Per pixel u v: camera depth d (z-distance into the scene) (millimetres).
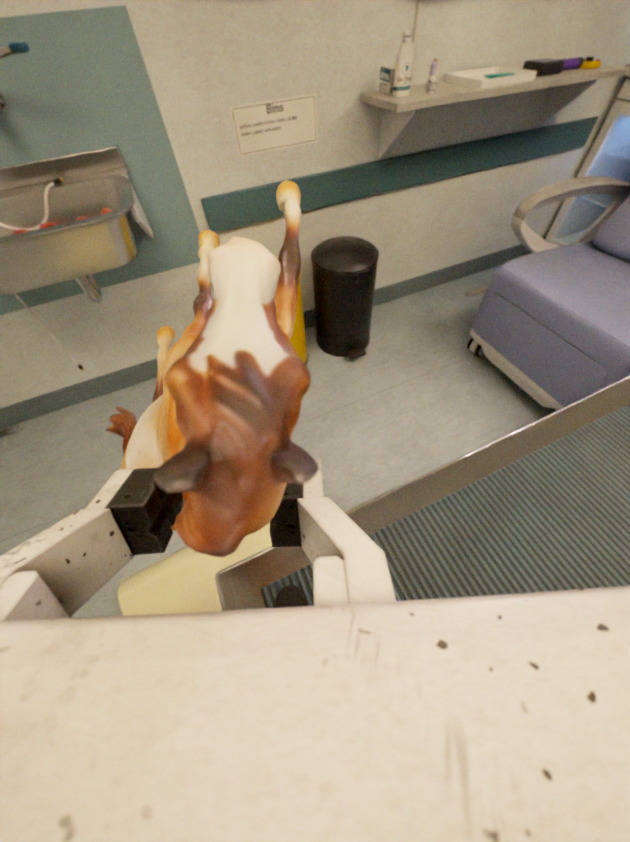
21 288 814
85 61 808
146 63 854
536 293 1110
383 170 1308
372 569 57
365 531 286
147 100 904
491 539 273
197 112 967
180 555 1013
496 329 1319
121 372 1502
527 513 285
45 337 1255
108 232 792
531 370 1238
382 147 1234
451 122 1295
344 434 1347
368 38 1002
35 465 1329
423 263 1792
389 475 1225
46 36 756
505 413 1370
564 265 1185
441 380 1501
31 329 1213
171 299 1354
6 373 1292
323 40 963
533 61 1142
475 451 330
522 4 1098
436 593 251
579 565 257
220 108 981
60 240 760
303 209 1291
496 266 2061
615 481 298
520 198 1736
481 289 1452
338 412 1418
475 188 1573
